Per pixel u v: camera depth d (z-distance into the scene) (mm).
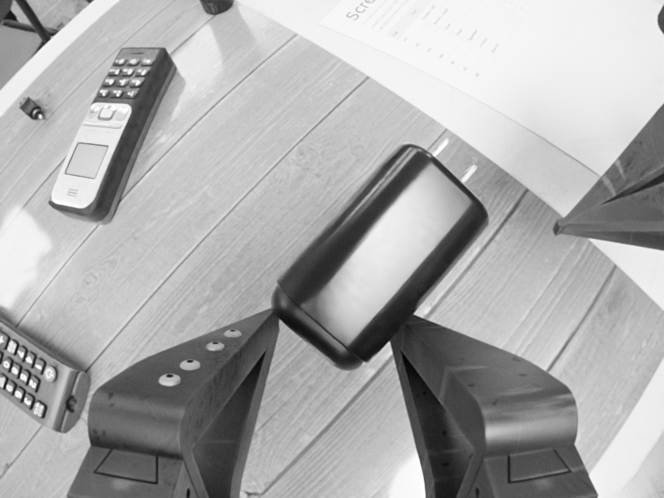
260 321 124
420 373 106
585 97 268
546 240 242
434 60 288
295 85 292
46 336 259
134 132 277
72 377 230
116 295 261
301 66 296
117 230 275
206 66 306
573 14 292
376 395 229
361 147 272
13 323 264
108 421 68
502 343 229
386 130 274
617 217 112
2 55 771
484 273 241
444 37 293
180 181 279
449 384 85
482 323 233
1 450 238
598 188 116
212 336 108
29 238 282
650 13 287
